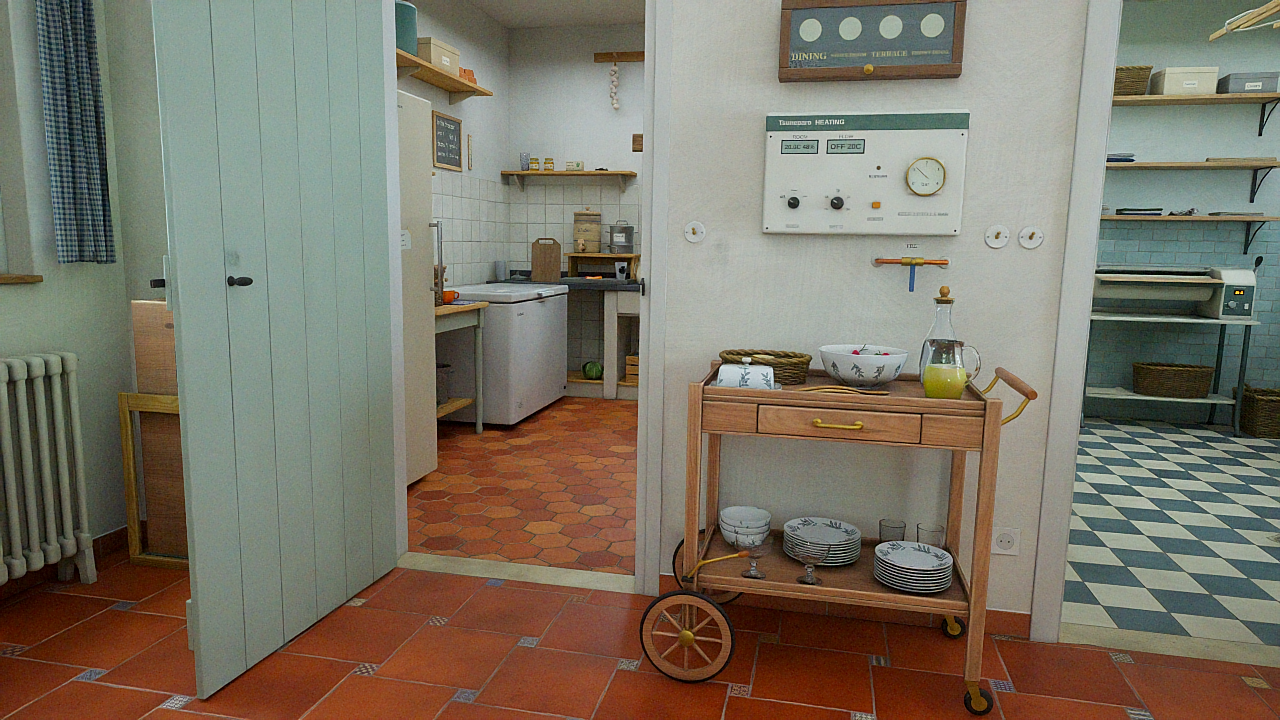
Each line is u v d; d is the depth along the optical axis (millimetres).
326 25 2398
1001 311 2395
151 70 2895
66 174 2676
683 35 2483
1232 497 4000
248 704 2078
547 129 6489
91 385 2925
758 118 2469
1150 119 5573
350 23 2505
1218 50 5434
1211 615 2694
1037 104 2300
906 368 2475
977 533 2013
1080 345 2349
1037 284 2364
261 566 2252
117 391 3034
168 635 2431
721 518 2457
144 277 3020
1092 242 2307
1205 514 3732
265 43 2158
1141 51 5529
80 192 2719
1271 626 2625
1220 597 2836
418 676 2222
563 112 6442
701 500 2673
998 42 2300
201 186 1975
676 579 2699
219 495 2087
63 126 2654
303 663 2281
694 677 2199
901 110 2337
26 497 2556
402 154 3592
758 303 2545
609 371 6150
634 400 6165
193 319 1973
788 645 2435
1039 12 2268
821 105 2425
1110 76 2242
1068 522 2435
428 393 3941
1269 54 5376
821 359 2311
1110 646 2468
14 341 2641
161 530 2922
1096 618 2654
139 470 3145
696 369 2617
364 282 2652
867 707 2113
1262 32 5368
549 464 4354
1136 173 5635
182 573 2873
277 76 2208
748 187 2503
